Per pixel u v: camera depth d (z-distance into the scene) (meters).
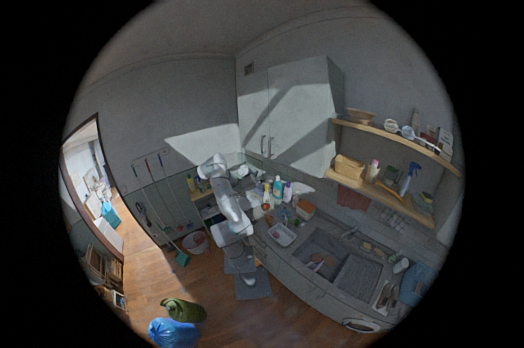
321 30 0.408
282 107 0.715
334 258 0.870
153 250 1.366
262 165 1.634
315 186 1.069
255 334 0.527
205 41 0.688
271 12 0.362
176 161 1.352
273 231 0.987
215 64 1.138
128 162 0.889
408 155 0.375
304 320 0.648
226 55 1.129
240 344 0.376
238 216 0.583
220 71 1.231
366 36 0.216
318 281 0.559
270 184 1.595
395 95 0.318
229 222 0.562
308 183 1.124
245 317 0.745
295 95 0.608
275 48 0.781
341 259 0.835
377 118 0.487
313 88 0.508
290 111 0.682
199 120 1.367
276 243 0.889
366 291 0.365
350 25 0.229
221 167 0.675
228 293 1.034
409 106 0.266
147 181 1.137
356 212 0.788
